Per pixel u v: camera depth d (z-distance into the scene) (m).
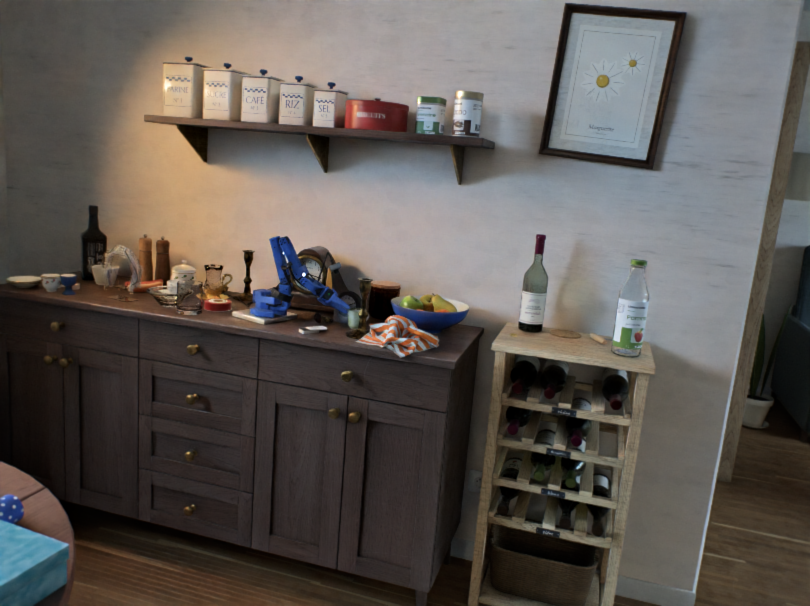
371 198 2.297
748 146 1.950
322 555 2.056
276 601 2.100
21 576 0.865
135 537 2.380
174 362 2.092
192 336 2.057
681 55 1.960
